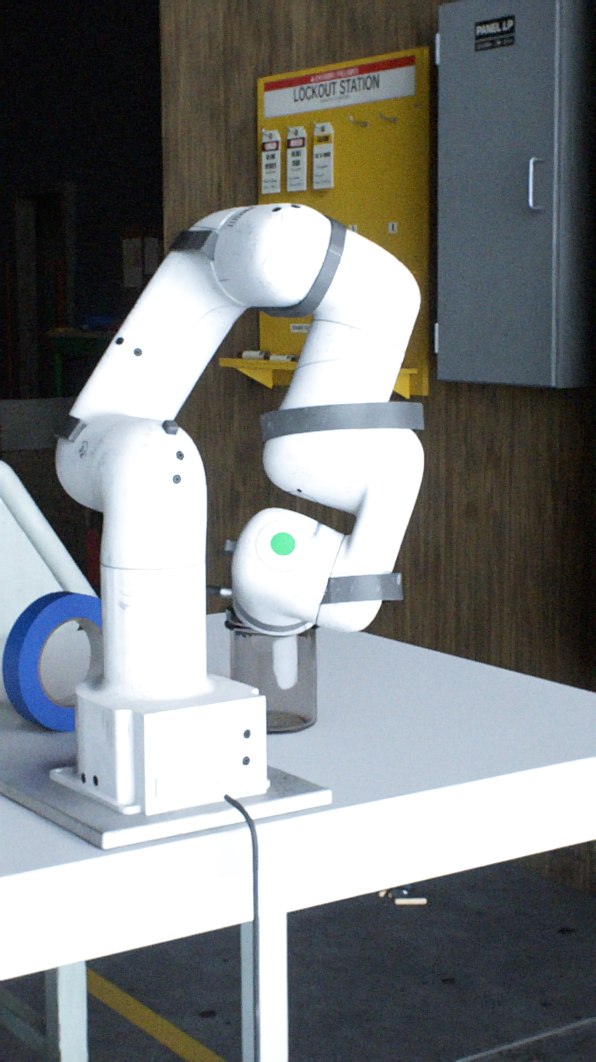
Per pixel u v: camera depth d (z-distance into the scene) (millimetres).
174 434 1329
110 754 1317
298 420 1391
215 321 1466
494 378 3527
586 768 1496
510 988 3098
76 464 1385
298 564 1379
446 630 3896
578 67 3335
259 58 4331
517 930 3379
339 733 1588
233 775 1338
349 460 1384
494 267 3500
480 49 3482
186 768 1313
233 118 4450
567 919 3436
